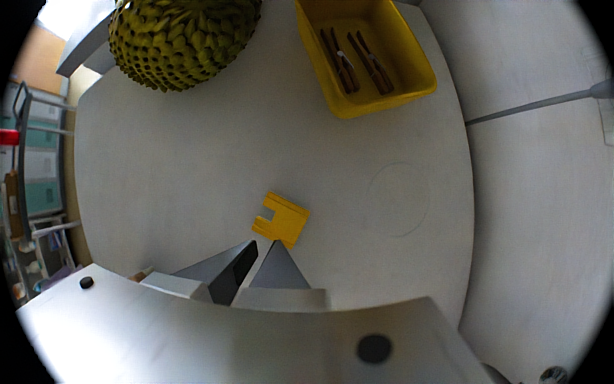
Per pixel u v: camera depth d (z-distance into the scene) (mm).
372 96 161
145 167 151
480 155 201
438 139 174
